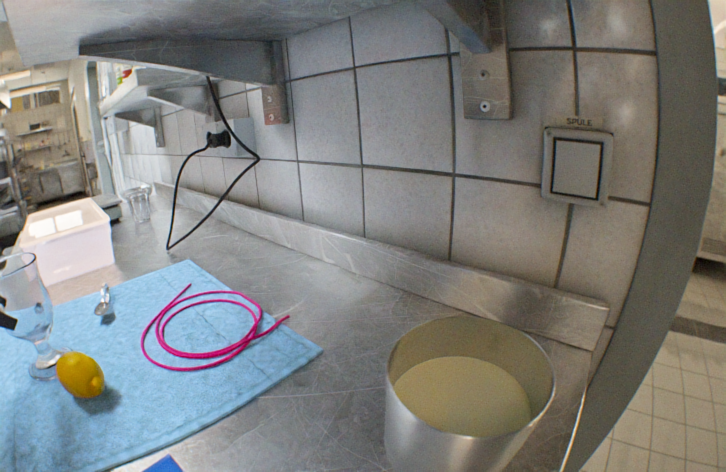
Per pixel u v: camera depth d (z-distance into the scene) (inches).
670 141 6.45
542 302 11.27
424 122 15.42
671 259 7.01
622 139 8.27
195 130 36.55
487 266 14.56
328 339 14.26
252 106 26.48
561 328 10.63
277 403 10.77
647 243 7.89
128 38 14.90
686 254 6.42
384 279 18.39
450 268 14.80
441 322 9.32
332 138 20.64
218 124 27.67
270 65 21.98
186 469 7.89
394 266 17.58
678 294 6.74
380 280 18.65
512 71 11.23
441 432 5.42
